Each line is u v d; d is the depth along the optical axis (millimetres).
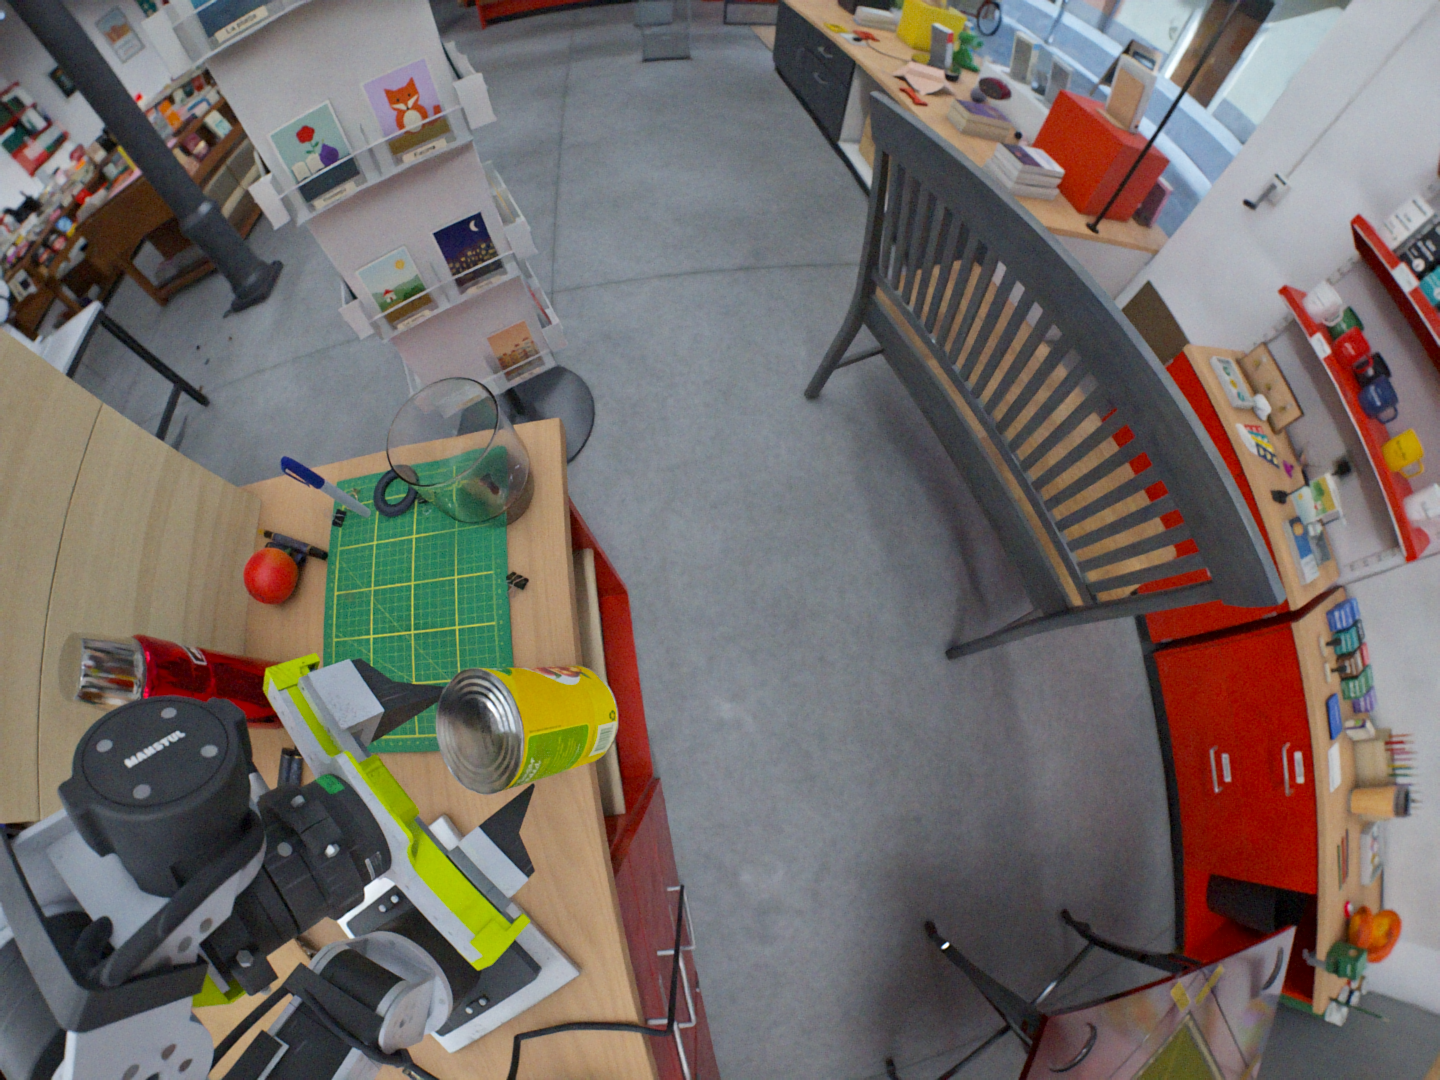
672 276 1797
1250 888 725
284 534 449
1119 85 882
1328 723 582
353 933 291
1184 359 987
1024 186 1182
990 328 768
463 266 787
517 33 3143
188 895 64
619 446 1526
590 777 383
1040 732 1229
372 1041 153
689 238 1884
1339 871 431
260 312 1797
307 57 341
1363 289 510
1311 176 536
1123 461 582
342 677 213
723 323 1712
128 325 1884
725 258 1841
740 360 1652
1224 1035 312
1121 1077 328
